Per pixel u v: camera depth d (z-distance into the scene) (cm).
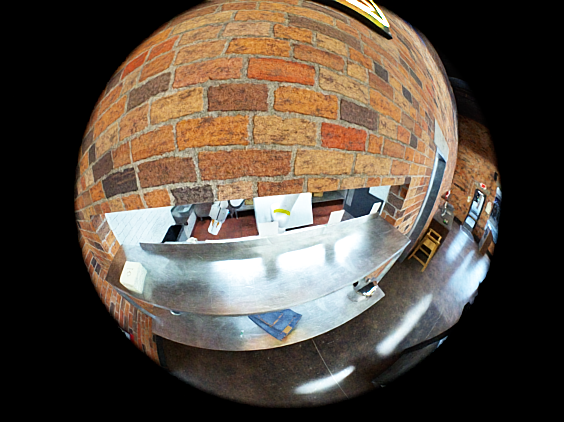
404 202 62.4
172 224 161.9
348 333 91.5
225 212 85.5
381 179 44.7
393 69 23.6
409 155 46.1
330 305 68.1
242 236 259.1
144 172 19.5
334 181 37.7
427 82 28.4
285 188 34.0
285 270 46.0
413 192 63.5
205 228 266.4
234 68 17.5
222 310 28.0
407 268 164.8
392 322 83.2
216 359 46.9
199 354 43.7
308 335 48.7
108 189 13.2
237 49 14.8
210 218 302.1
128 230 59.7
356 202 177.4
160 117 16.3
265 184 31.9
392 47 16.5
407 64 21.6
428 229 177.7
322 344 83.2
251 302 32.8
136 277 19.7
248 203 322.2
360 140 34.3
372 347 59.1
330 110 28.0
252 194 32.0
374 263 46.2
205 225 275.7
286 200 98.2
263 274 43.6
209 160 25.3
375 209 73.4
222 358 51.5
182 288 30.2
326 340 88.0
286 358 66.9
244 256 50.5
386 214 76.0
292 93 24.0
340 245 58.0
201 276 37.7
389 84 27.1
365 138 34.5
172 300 23.9
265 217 253.7
